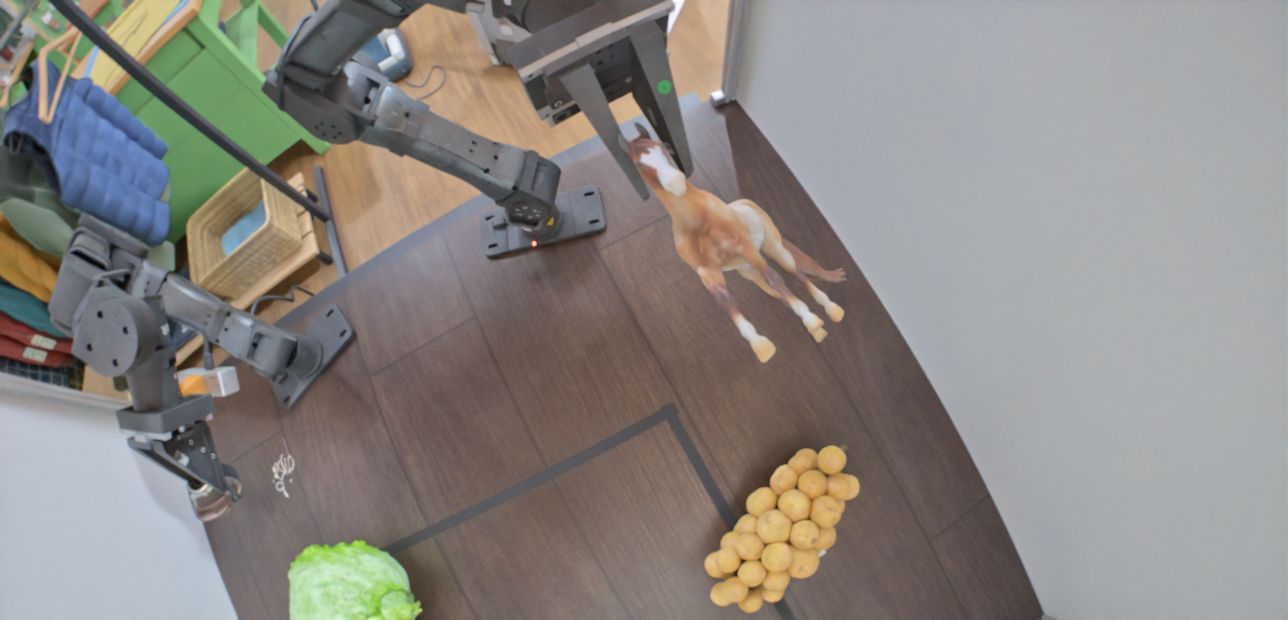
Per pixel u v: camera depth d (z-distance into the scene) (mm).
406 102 465
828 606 574
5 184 393
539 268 710
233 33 1233
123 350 234
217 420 661
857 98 495
